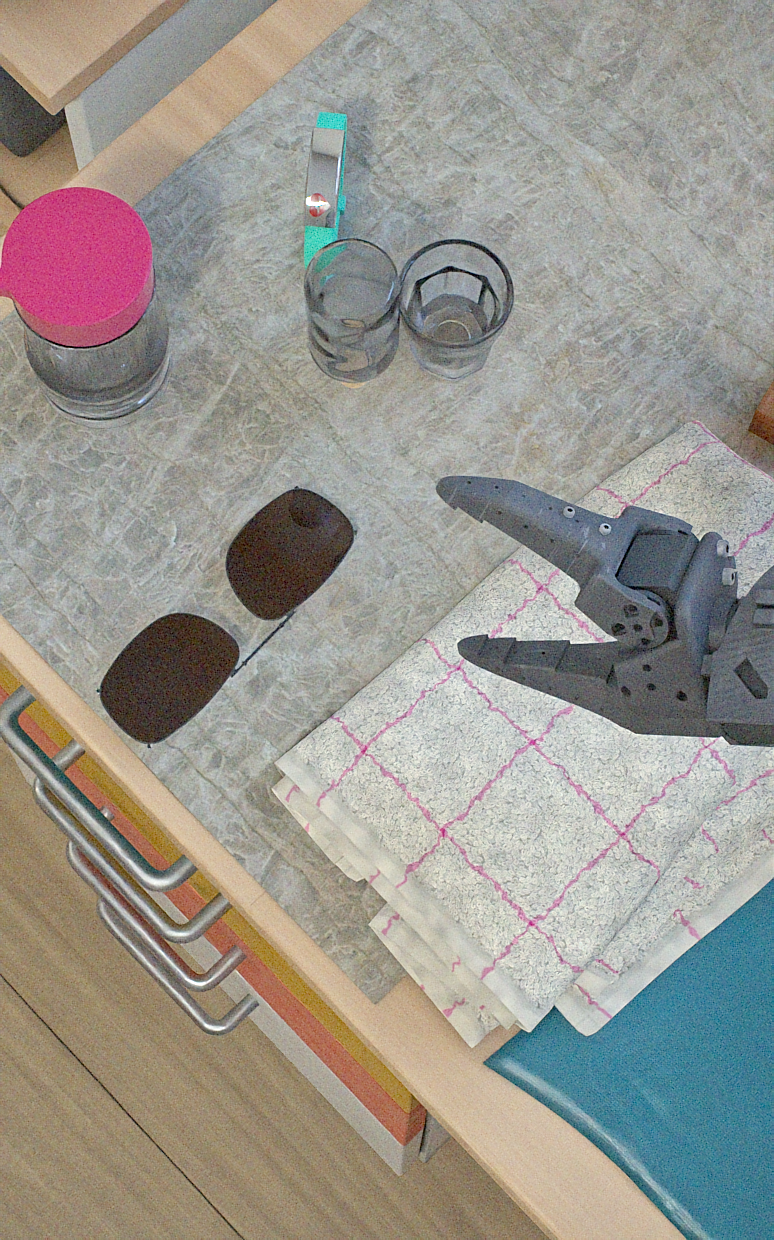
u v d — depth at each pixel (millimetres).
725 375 1178
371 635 1145
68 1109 1832
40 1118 1831
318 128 1146
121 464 1168
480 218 1200
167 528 1159
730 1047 1094
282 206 1202
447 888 1073
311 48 1226
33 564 1155
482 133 1212
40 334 1084
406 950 1084
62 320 1061
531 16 1229
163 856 1439
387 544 1156
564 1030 1096
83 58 1259
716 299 1188
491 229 1198
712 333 1184
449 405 1175
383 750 1094
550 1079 1091
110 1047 1844
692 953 1105
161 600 1150
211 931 1541
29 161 1603
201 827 1122
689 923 1105
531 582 1117
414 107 1216
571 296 1189
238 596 1137
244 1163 1821
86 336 1073
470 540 1157
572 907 1064
